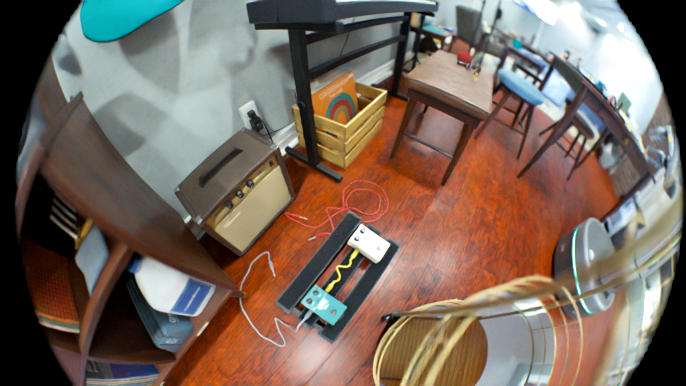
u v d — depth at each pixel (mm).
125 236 165
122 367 164
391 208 869
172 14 243
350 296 631
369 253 658
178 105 453
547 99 1860
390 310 655
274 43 612
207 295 436
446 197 904
